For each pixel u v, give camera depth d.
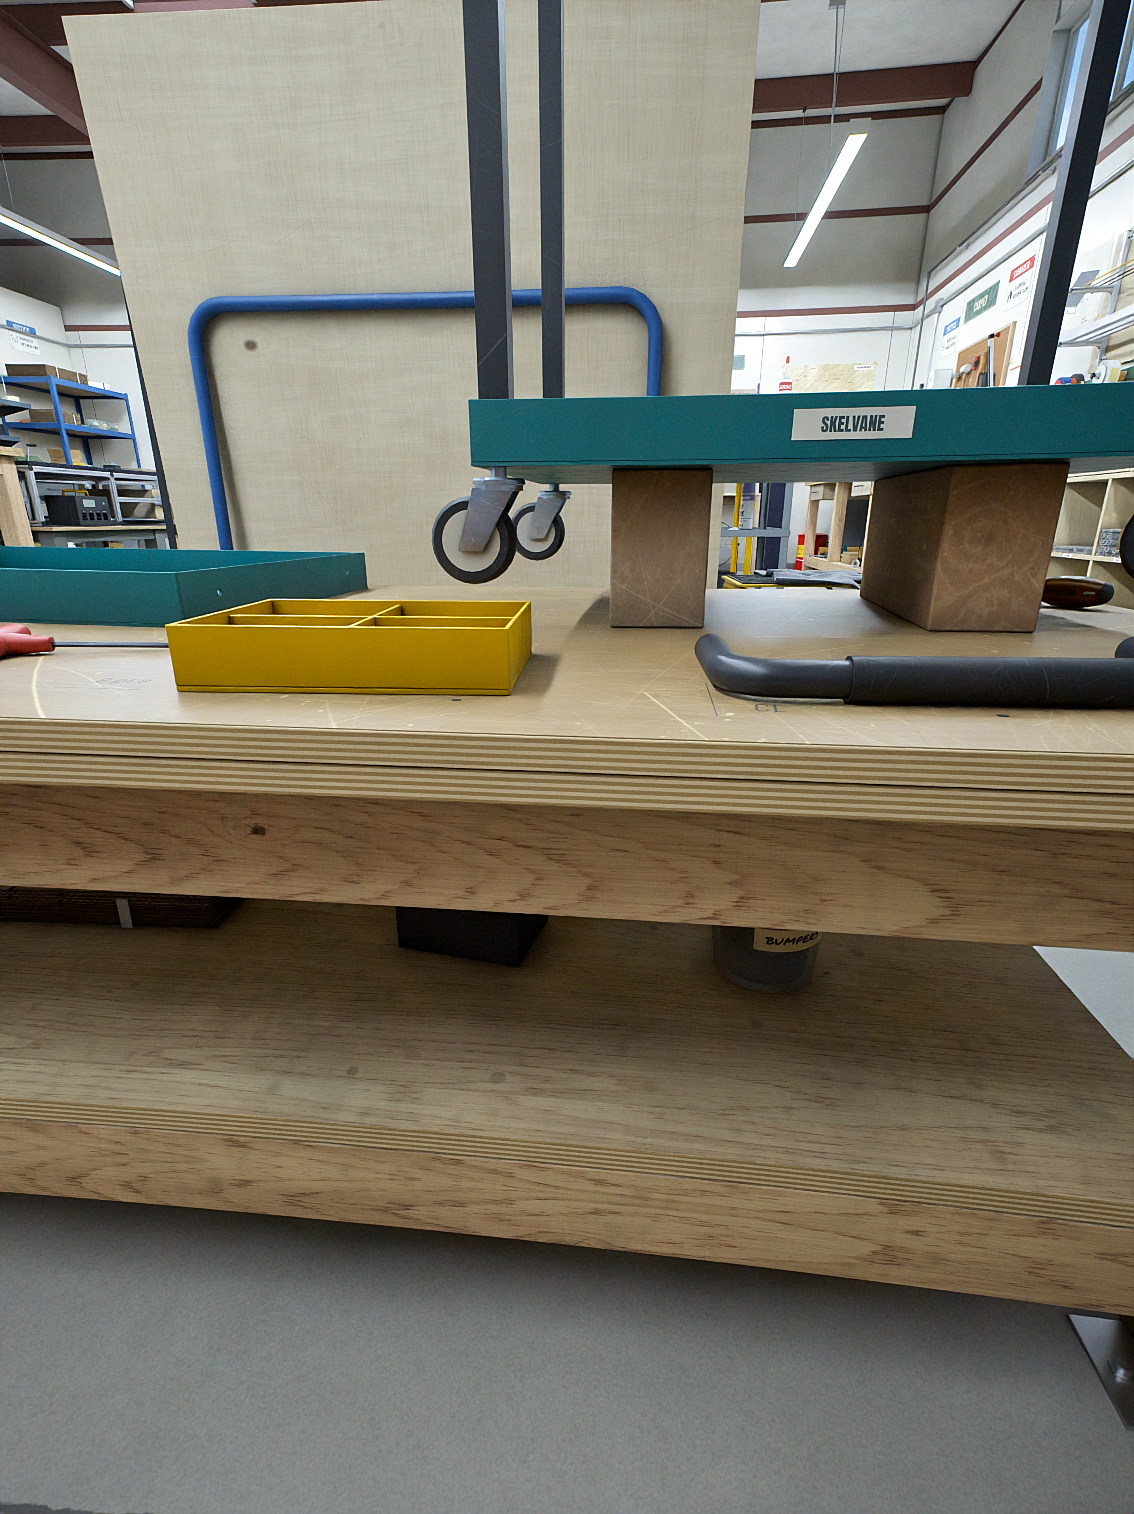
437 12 1.284
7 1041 0.594
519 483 0.624
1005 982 0.665
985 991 0.652
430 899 0.444
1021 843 0.392
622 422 0.592
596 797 0.364
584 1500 0.481
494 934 0.677
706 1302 0.595
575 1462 0.499
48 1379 0.549
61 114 5.828
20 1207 0.680
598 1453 0.503
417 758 0.367
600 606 0.855
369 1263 0.625
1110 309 4.000
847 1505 0.480
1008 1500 0.484
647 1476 0.492
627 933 0.739
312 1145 0.520
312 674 0.433
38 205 7.807
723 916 0.425
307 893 0.453
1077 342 4.060
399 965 0.687
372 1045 0.584
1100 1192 0.464
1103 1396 0.540
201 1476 0.494
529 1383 0.541
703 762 0.351
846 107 6.614
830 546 6.397
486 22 0.530
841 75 6.188
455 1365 0.552
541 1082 0.546
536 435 0.602
